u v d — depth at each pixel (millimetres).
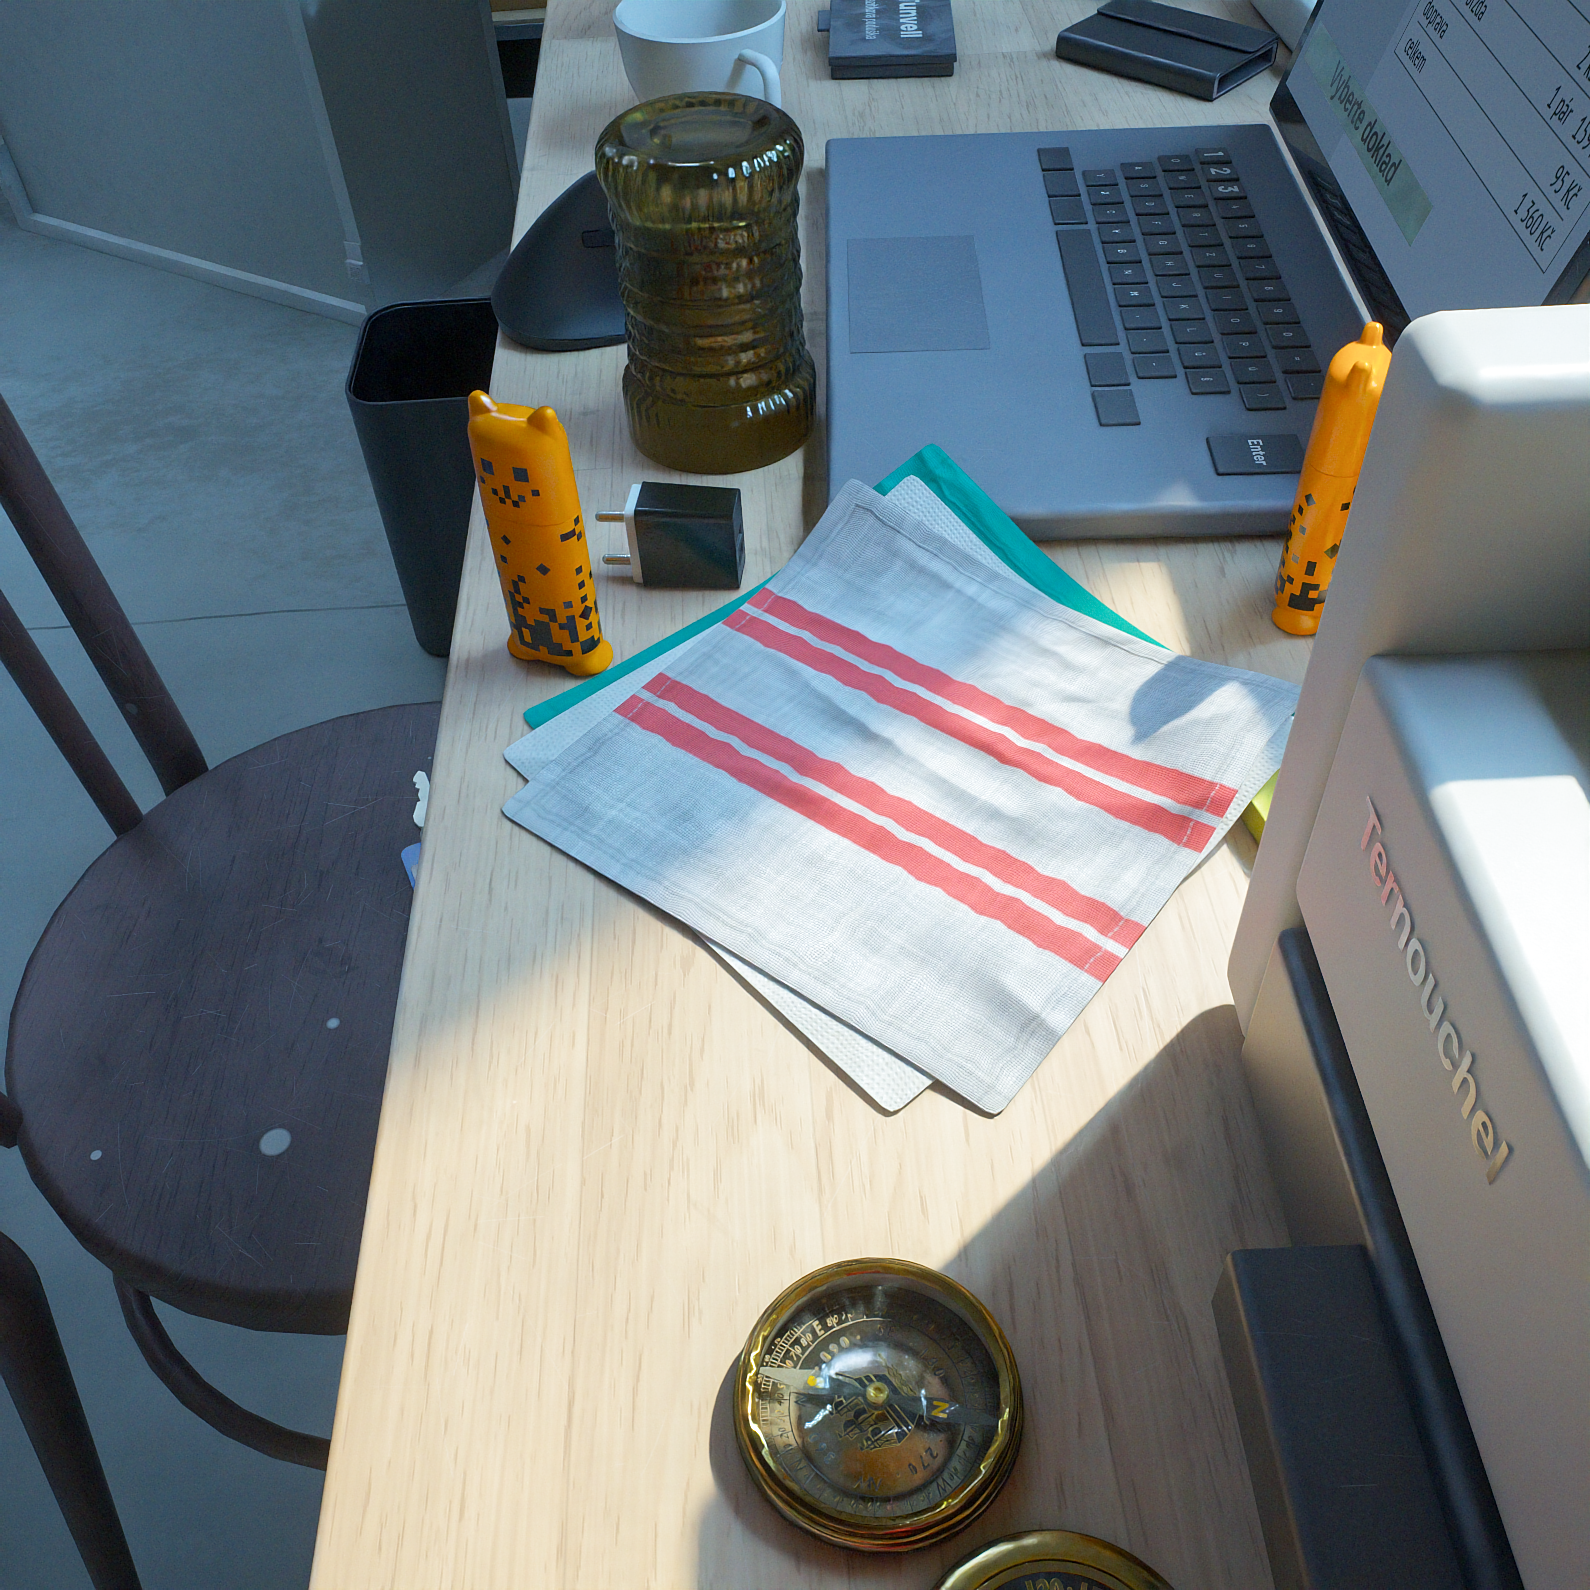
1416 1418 276
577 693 513
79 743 837
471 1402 349
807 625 529
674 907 444
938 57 854
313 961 808
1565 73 512
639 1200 382
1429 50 607
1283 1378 283
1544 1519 236
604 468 606
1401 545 279
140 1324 864
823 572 545
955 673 509
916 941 432
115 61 2114
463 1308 364
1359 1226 301
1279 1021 348
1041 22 914
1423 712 283
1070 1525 325
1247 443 569
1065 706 496
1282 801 351
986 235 694
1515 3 551
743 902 444
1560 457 262
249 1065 764
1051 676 506
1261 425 580
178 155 2176
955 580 540
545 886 456
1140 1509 327
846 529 548
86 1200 714
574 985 430
